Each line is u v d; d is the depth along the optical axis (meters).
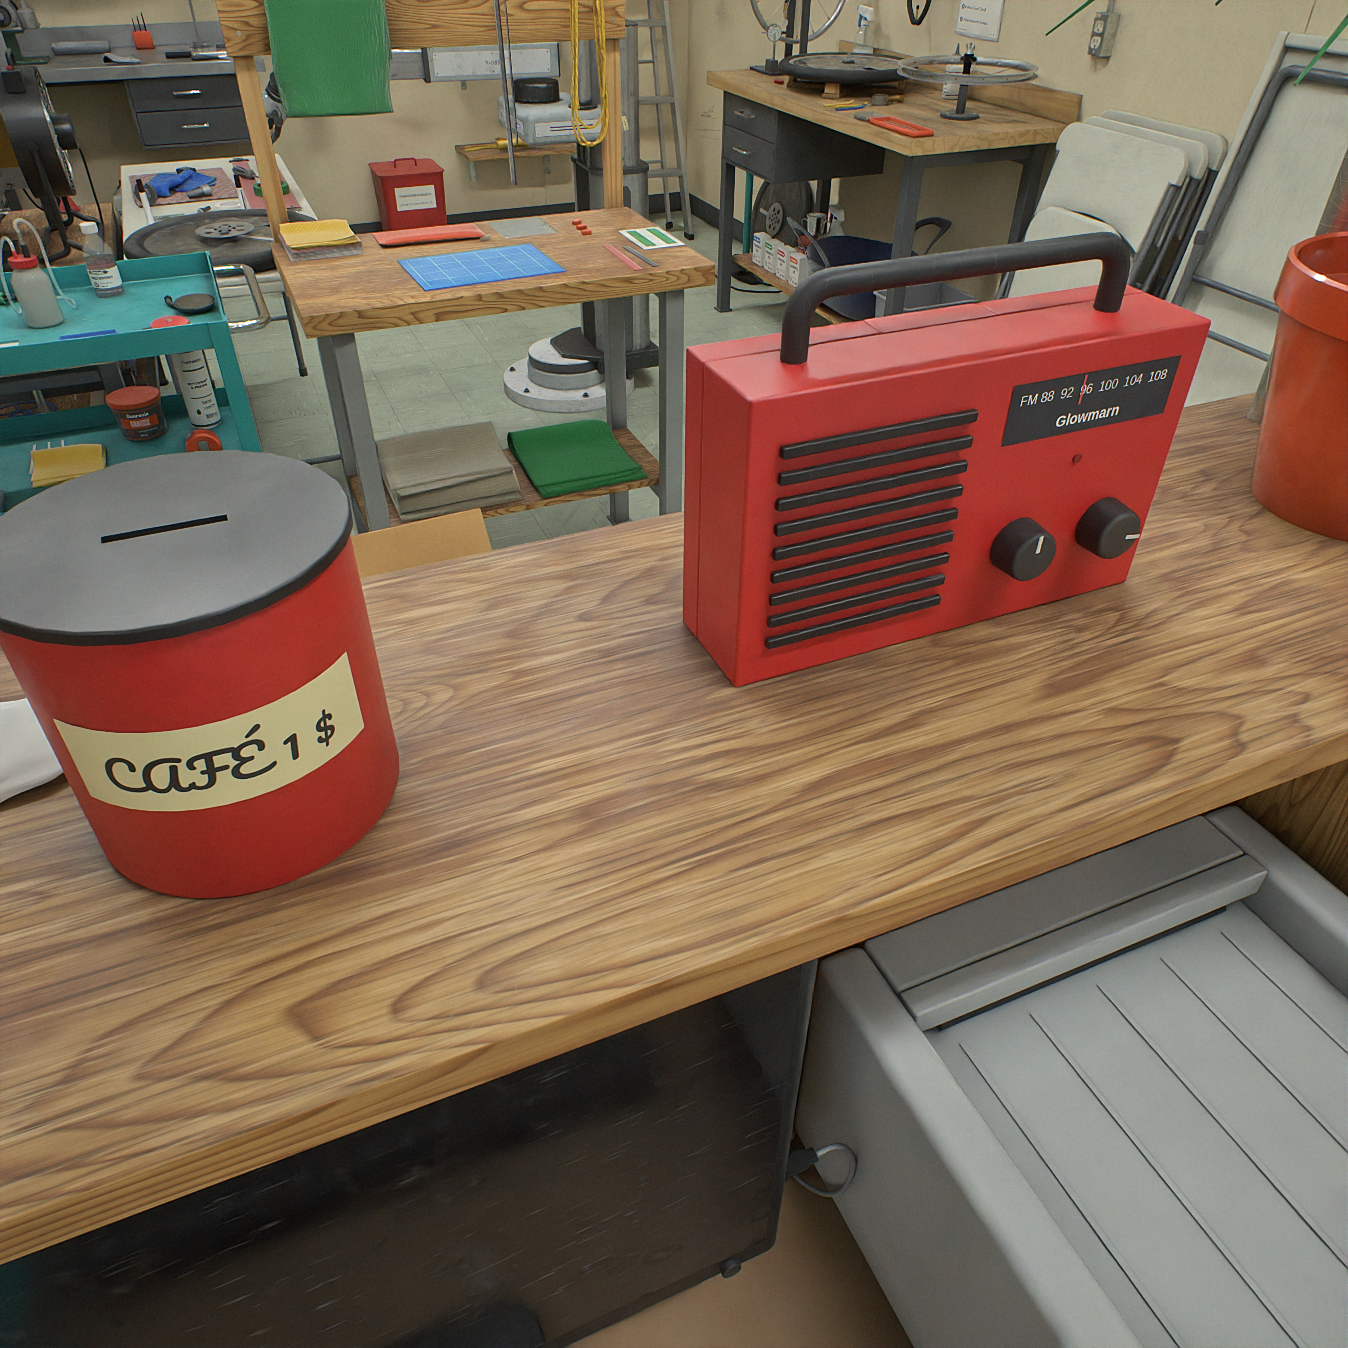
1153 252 2.860
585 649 0.425
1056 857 0.351
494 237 2.335
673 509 2.572
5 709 0.374
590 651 0.424
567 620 0.441
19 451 2.222
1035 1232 0.517
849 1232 0.722
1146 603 0.454
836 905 0.320
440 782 0.362
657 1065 0.444
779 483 0.352
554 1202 0.478
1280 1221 0.559
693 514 0.400
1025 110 3.274
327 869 0.330
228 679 0.275
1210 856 0.716
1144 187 2.755
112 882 0.326
